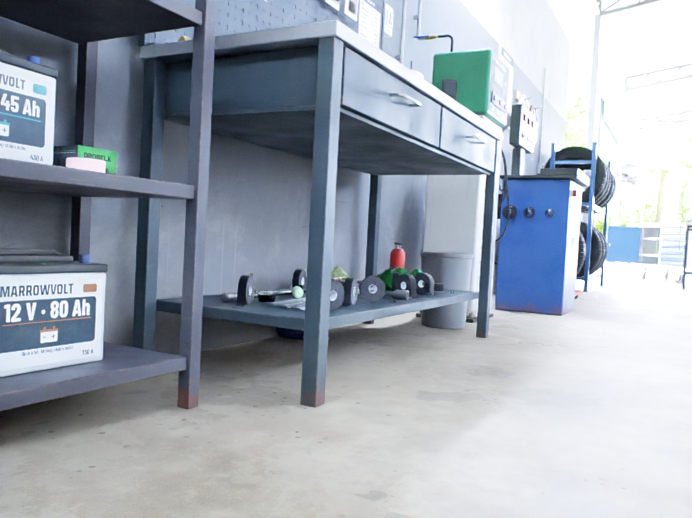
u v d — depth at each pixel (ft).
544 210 12.788
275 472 3.485
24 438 3.808
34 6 4.287
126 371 4.102
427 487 3.384
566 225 12.589
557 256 12.672
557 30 23.179
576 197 13.311
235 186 7.251
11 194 4.848
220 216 7.051
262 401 4.960
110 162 4.505
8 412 4.310
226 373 5.883
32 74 3.876
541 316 12.384
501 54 16.574
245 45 5.116
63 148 4.347
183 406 4.637
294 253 8.440
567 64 25.400
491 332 9.679
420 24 11.414
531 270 12.917
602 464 3.895
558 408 5.227
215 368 6.074
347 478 3.453
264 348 7.288
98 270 4.216
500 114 11.290
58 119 5.167
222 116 5.523
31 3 4.231
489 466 3.759
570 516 3.105
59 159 4.369
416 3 11.523
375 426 4.452
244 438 4.037
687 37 41.783
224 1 6.573
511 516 3.071
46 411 4.382
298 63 5.084
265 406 4.820
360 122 5.465
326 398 5.160
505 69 11.400
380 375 6.155
